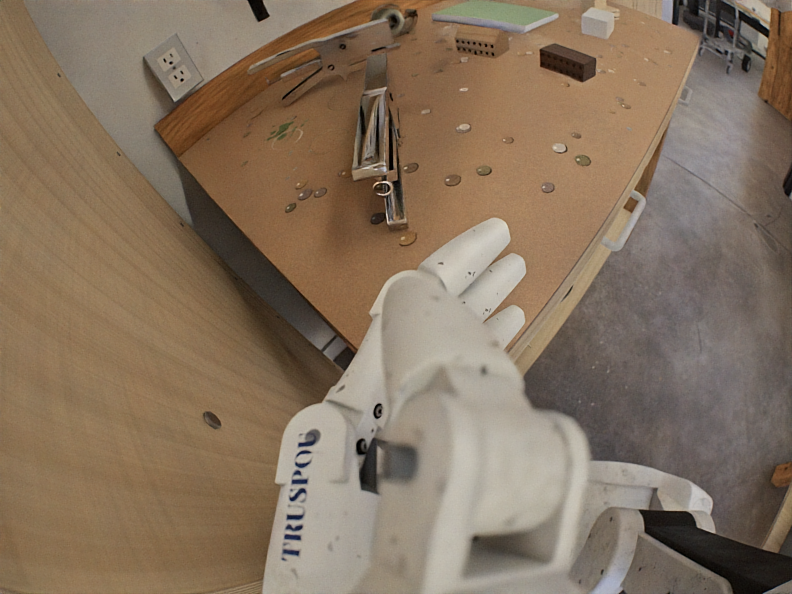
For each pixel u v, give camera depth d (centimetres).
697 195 119.6
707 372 86.6
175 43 35.1
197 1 34.9
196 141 51.1
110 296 10.2
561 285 23.9
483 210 27.9
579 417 95.6
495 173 29.6
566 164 28.4
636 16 48.7
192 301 21.3
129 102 38.6
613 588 28.2
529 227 26.0
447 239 27.3
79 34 23.0
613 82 34.1
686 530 27.0
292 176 36.6
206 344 17.4
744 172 116.9
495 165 30.1
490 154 31.0
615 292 111.3
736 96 149.3
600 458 87.3
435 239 27.6
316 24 51.4
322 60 41.8
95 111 34.5
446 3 62.8
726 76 165.5
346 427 6.6
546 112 32.8
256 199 36.3
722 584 9.9
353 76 47.0
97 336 7.7
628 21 46.6
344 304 26.6
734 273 97.7
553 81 35.9
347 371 8.1
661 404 88.4
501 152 30.9
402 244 28.1
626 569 28.3
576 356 105.1
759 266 93.8
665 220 118.7
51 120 12.3
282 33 50.2
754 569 8.3
